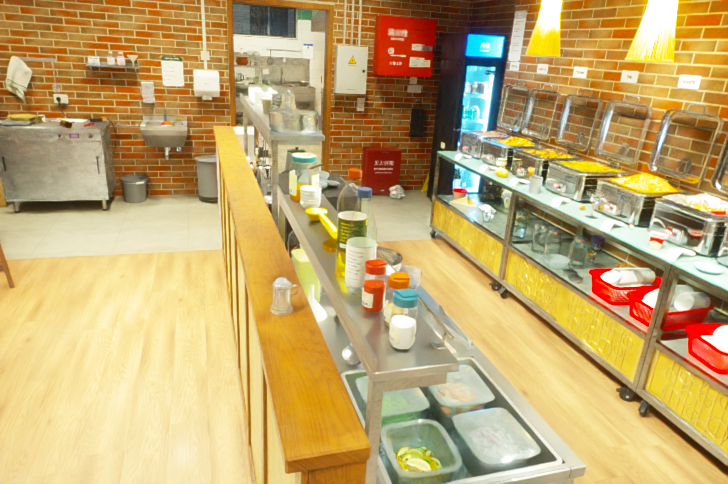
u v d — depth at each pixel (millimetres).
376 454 1016
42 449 2338
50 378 2809
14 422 2486
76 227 4950
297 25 11489
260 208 2166
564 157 3948
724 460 2368
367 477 1030
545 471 1184
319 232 1634
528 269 3757
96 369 2905
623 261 3756
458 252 4938
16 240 4566
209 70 5740
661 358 2695
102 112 5618
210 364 3011
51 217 5167
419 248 4976
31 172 5093
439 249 4983
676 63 3305
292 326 1283
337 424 962
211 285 3968
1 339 3128
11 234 4688
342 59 6020
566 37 4254
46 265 4127
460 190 5095
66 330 3261
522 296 3799
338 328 1726
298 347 1196
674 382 2624
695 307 2791
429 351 1025
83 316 3430
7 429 2441
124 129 5734
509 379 3050
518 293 3846
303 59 11775
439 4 6240
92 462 2283
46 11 5169
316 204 1826
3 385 2734
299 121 2111
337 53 5985
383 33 5973
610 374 3165
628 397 2900
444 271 4490
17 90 5249
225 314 3565
